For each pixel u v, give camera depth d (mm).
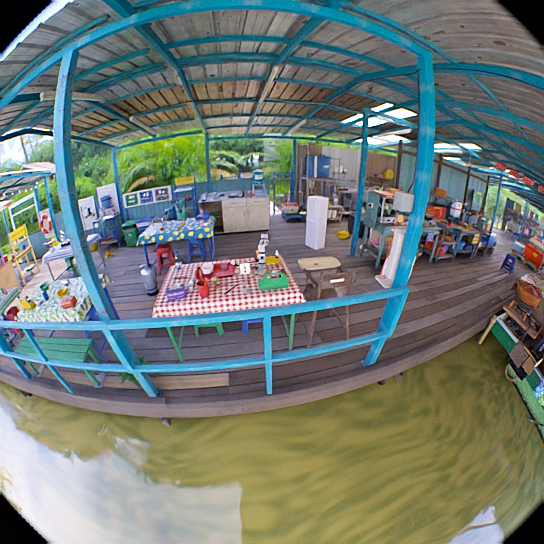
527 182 1948
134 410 1524
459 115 2043
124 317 2505
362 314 2660
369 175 6574
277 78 2178
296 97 2907
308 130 5263
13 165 9006
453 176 3807
